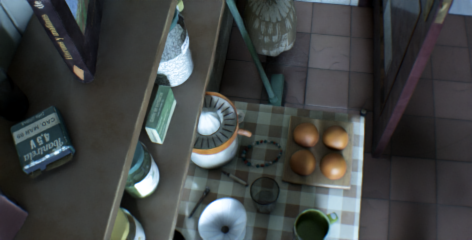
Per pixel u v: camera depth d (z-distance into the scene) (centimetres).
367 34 234.7
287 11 216.4
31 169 52.0
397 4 179.9
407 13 159.4
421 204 182.6
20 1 65.0
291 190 122.1
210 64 95.0
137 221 73.9
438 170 189.4
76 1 55.7
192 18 101.5
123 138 54.6
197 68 94.2
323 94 219.6
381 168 194.7
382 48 204.1
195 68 94.2
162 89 85.6
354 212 115.9
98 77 60.0
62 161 52.7
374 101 208.8
